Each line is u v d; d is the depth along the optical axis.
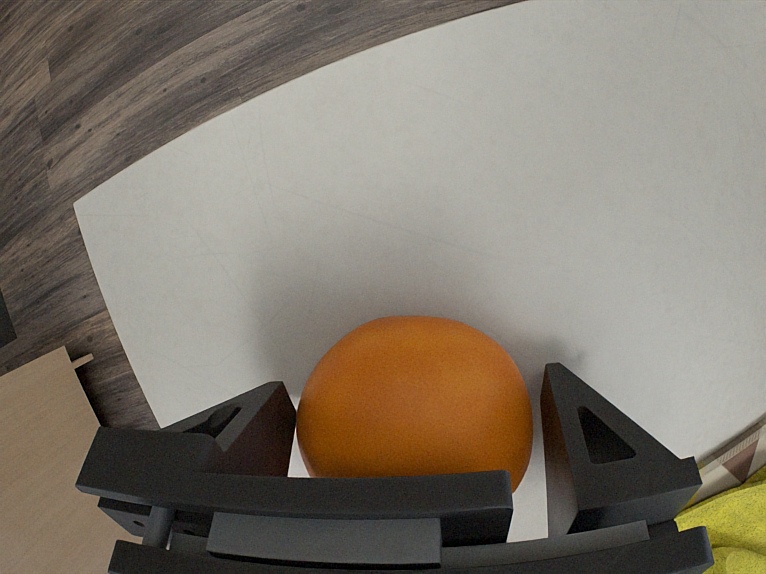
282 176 0.133
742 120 0.112
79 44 1.027
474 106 0.123
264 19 0.975
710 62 0.110
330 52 0.980
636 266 0.127
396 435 0.113
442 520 0.072
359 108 0.127
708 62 0.110
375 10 0.948
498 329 0.135
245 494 0.076
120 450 0.085
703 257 0.123
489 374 0.120
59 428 0.991
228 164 0.134
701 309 0.127
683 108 0.115
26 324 1.235
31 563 0.713
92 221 0.143
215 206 0.137
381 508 0.071
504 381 0.122
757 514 0.124
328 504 0.073
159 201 0.139
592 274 0.129
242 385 0.148
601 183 0.123
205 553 0.074
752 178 0.116
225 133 0.132
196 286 0.143
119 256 0.144
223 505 0.074
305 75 0.126
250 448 0.105
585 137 0.121
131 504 0.086
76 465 0.999
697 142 0.116
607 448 0.106
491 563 0.068
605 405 0.108
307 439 0.125
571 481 0.095
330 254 0.136
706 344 0.129
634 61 0.114
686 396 0.133
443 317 0.136
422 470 0.112
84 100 1.061
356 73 0.125
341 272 0.137
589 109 0.119
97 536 0.958
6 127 1.104
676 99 0.114
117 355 1.205
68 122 1.079
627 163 0.121
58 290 1.190
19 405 0.882
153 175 0.137
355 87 0.125
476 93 0.122
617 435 0.101
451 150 0.126
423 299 0.136
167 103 1.041
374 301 0.138
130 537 1.072
